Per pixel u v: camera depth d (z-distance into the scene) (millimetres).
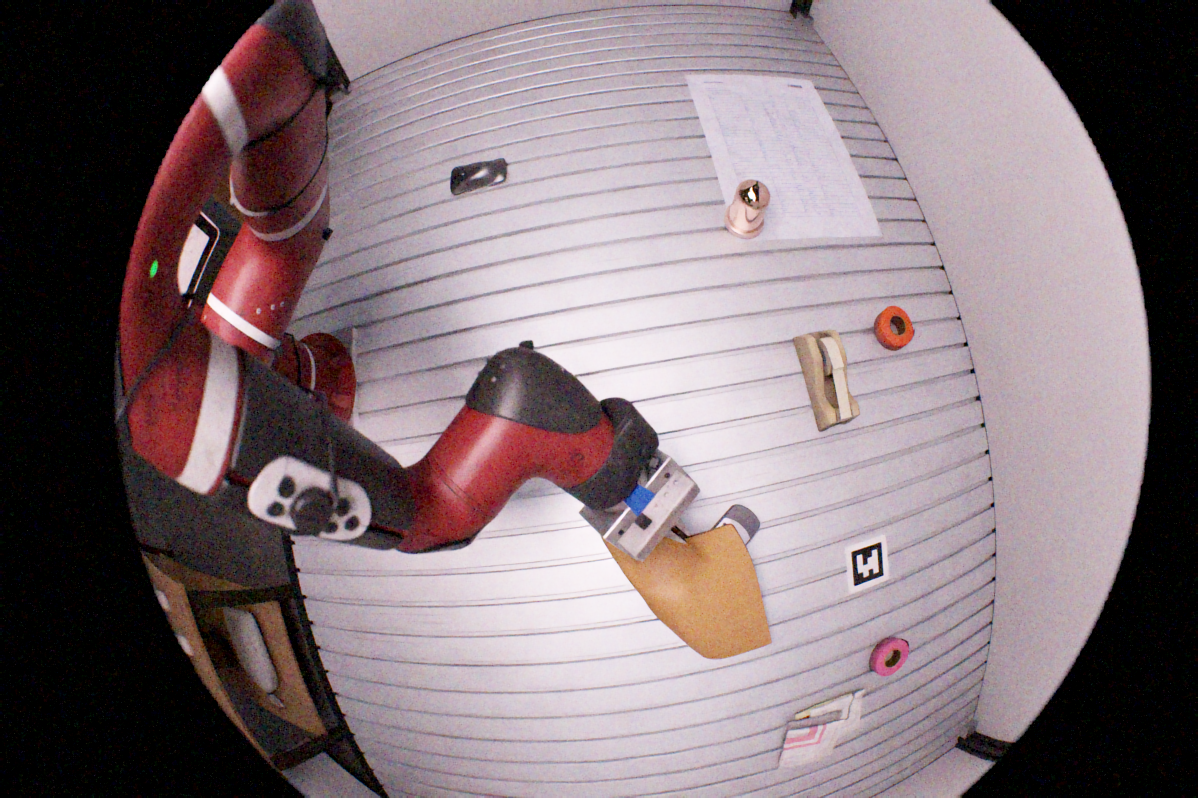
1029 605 513
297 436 218
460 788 577
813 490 704
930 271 785
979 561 667
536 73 885
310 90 166
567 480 456
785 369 743
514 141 839
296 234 367
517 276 775
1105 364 345
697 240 789
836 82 891
